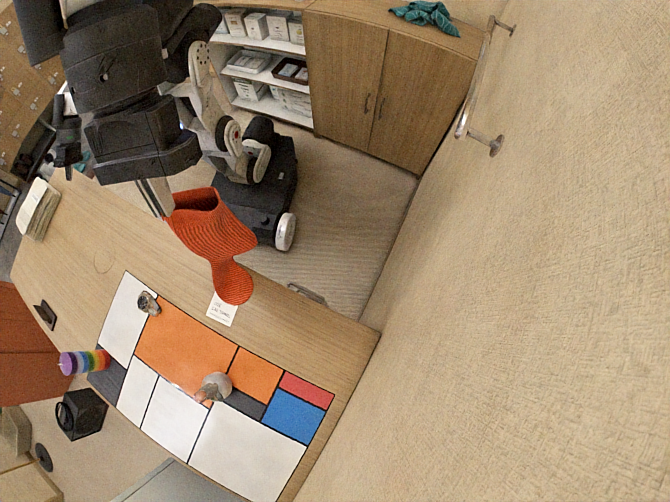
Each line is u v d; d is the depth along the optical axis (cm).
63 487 102.7
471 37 71.7
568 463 6.3
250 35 101.7
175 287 60.6
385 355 46.6
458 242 35.3
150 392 54.9
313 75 107.1
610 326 7.7
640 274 6.8
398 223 148.4
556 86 18.3
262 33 99.7
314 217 149.0
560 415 8.3
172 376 55.9
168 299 60.0
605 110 10.6
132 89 13.8
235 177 118.8
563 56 17.0
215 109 78.1
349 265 143.5
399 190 152.7
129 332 57.9
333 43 85.5
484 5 63.3
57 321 57.9
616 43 8.4
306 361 57.4
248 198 133.3
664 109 5.3
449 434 16.0
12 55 72.7
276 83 127.7
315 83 111.9
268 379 56.4
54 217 65.4
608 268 8.9
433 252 47.4
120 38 10.6
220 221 33.0
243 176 116.1
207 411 54.4
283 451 52.8
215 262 46.6
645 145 7.1
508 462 9.5
